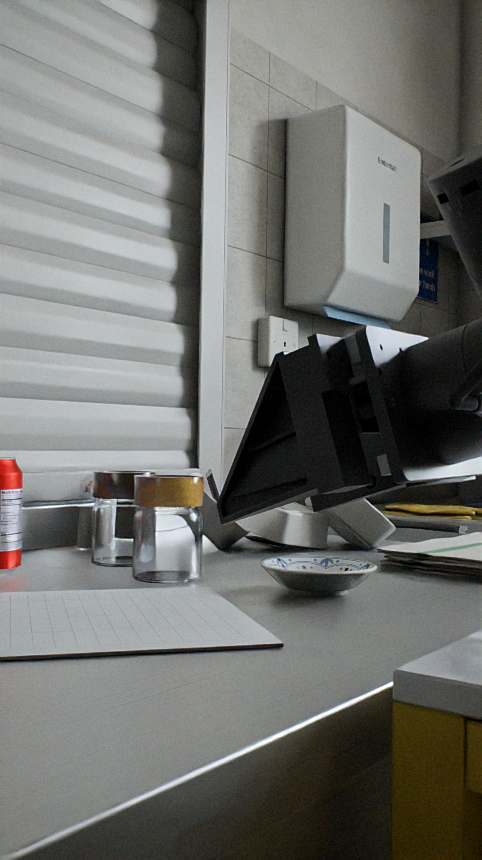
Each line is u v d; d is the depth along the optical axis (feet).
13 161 3.306
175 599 2.217
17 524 2.602
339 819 1.418
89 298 3.583
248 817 1.184
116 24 3.813
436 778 1.330
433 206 6.588
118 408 3.654
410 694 1.358
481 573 2.689
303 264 4.896
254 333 4.788
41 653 1.640
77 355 3.516
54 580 2.544
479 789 1.295
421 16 6.424
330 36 5.415
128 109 3.841
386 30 5.995
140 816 1.016
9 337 3.234
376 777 1.517
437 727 1.330
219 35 4.094
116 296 3.699
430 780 1.335
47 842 0.908
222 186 4.117
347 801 1.439
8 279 3.255
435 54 6.617
